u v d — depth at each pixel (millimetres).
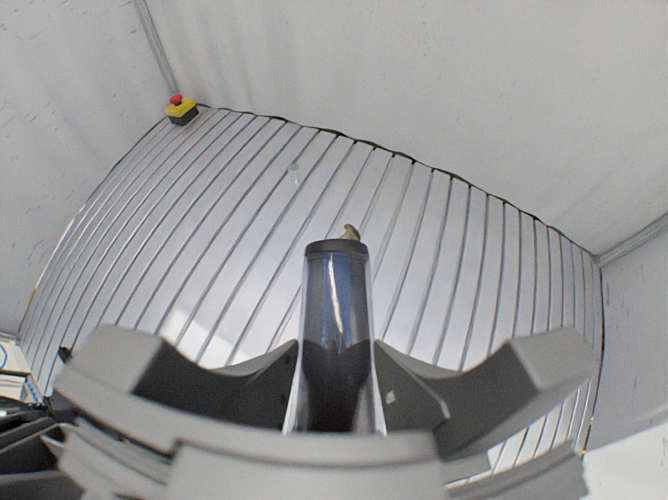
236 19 325
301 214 419
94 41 252
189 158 491
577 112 212
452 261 382
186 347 314
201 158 489
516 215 431
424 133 421
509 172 384
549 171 327
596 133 207
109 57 318
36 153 255
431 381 55
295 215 418
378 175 463
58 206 367
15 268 264
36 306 314
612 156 209
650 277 198
